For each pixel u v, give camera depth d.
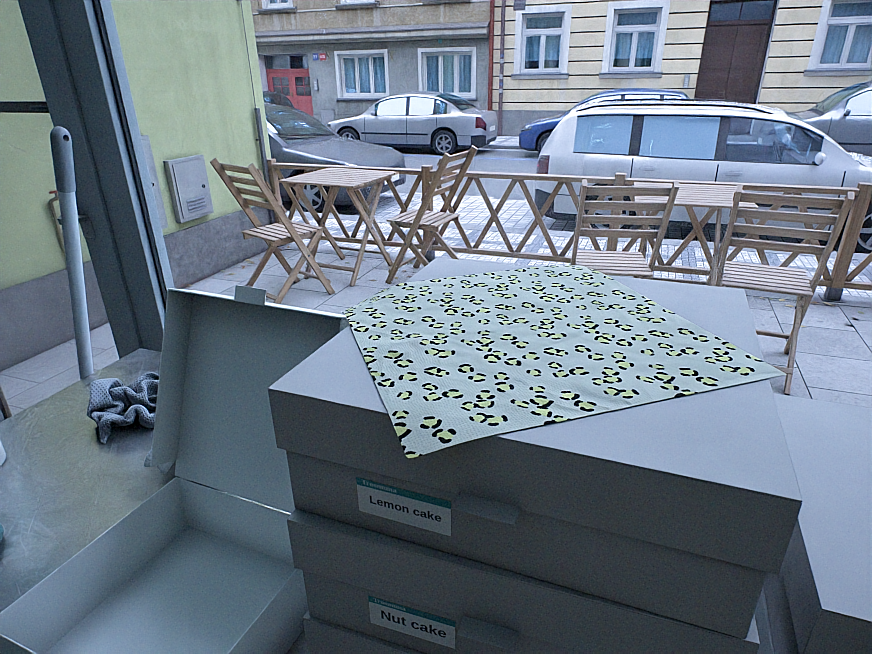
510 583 0.373
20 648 0.483
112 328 1.545
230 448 0.650
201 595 0.617
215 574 0.643
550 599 0.367
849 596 0.355
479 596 0.388
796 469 0.467
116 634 0.575
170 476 0.807
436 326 0.470
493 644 0.381
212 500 0.668
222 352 0.651
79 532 0.710
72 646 0.564
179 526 0.698
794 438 0.506
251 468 0.640
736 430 0.332
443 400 0.365
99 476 0.809
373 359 0.418
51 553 0.680
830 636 0.353
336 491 0.406
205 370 0.662
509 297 0.528
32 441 0.890
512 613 0.384
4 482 0.800
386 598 0.428
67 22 1.209
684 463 0.305
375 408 0.359
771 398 0.363
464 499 0.352
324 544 0.421
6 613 0.516
